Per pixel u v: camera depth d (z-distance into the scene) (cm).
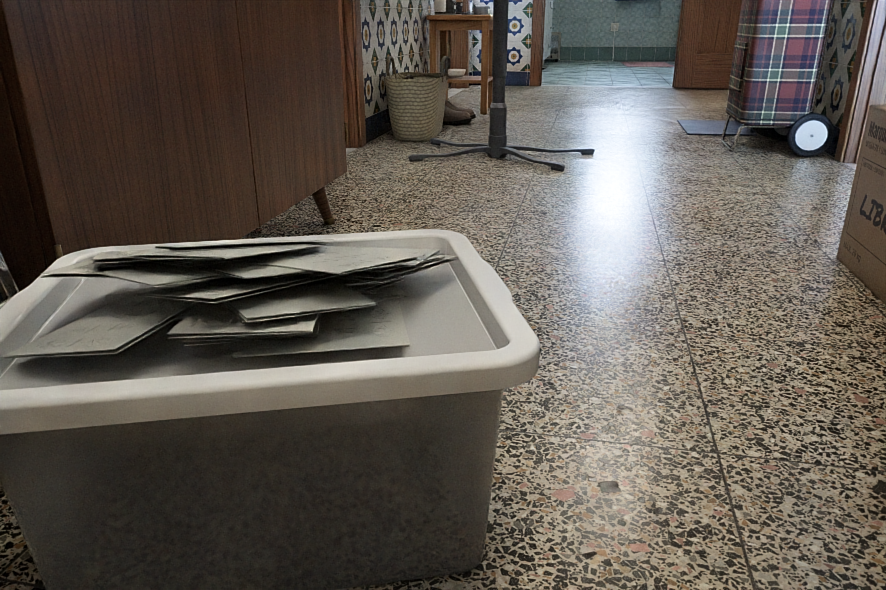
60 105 74.2
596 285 128.5
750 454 78.8
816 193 193.3
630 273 134.4
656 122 323.5
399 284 72.6
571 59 773.0
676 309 117.8
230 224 112.0
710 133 288.0
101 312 62.0
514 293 125.1
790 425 84.3
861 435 82.2
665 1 732.6
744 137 282.3
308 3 135.8
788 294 123.7
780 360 100.1
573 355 102.1
